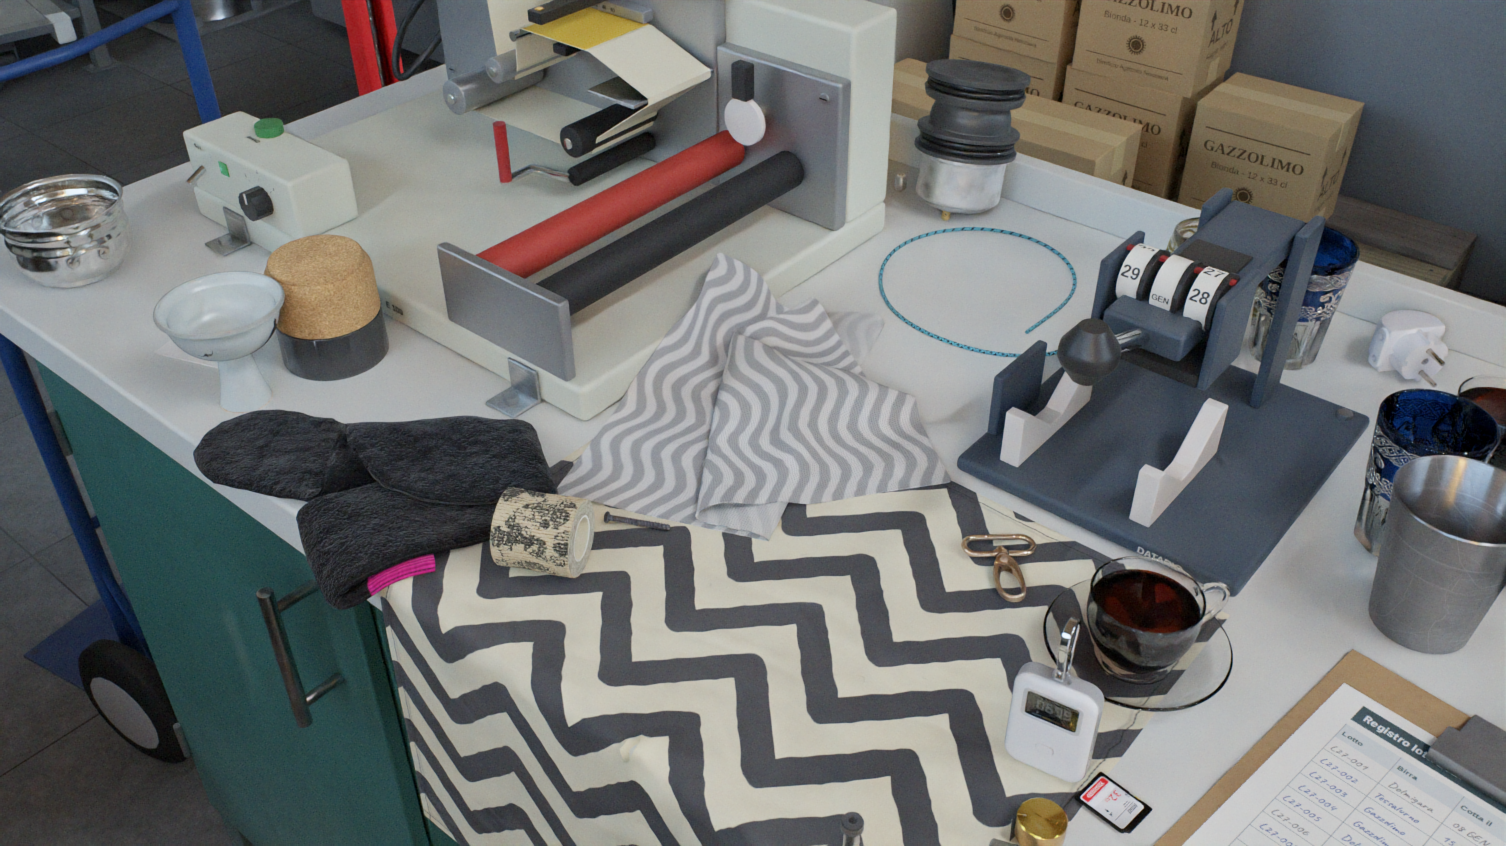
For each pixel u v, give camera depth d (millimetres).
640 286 1046
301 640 1066
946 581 820
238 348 916
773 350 969
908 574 825
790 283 1088
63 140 3453
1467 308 996
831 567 831
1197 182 2723
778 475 892
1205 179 2709
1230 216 887
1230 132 2628
